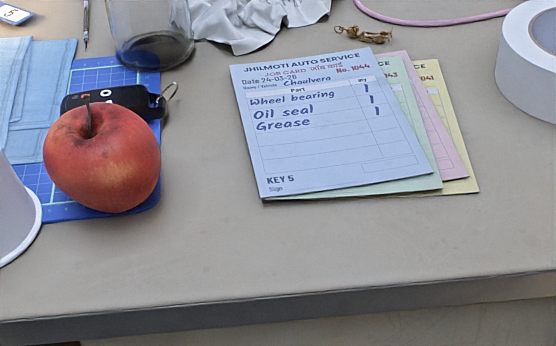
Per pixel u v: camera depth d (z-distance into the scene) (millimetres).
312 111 525
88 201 439
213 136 520
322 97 537
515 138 504
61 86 566
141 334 425
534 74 504
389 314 470
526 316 482
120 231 455
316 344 483
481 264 423
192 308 414
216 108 545
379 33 600
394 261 427
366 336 482
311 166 481
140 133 438
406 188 464
